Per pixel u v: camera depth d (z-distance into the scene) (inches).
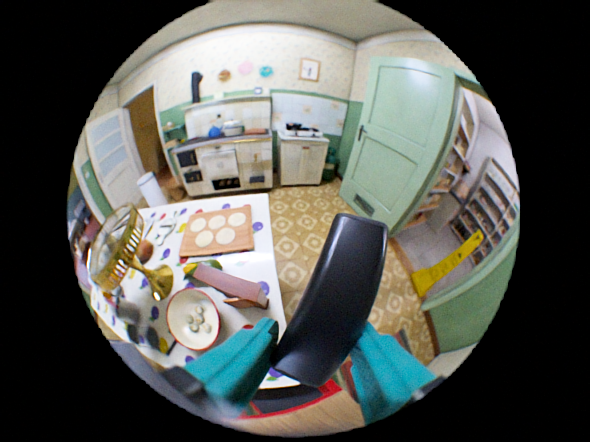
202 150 48.97
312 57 41.56
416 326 23.94
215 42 21.72
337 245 2.76
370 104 39.37
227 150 52.70
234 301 6.88
